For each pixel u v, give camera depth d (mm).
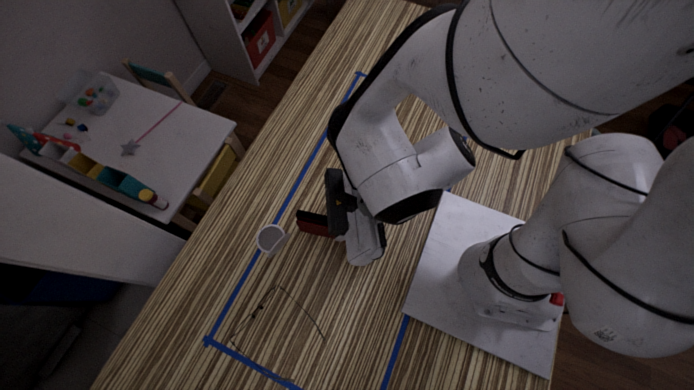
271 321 639
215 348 620
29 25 1093
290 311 646
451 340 620
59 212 497
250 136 1788
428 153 387
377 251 513
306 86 887
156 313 648
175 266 686
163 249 771
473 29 168
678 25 108
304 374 600
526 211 726
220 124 1218
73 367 1328
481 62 165
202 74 1936
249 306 651
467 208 714
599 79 133
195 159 1156
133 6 1401
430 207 387
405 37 241
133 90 1293
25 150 1183
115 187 958
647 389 1267
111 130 1214
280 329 632
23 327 1161
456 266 662
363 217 541
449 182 414
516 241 459
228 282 671
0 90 1085
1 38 1039
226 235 713
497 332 609
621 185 310
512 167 773
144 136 1196
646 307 264
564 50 132
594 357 1316
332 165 783
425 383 591
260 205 742
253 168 782
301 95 874
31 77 1153
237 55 1742
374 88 304
